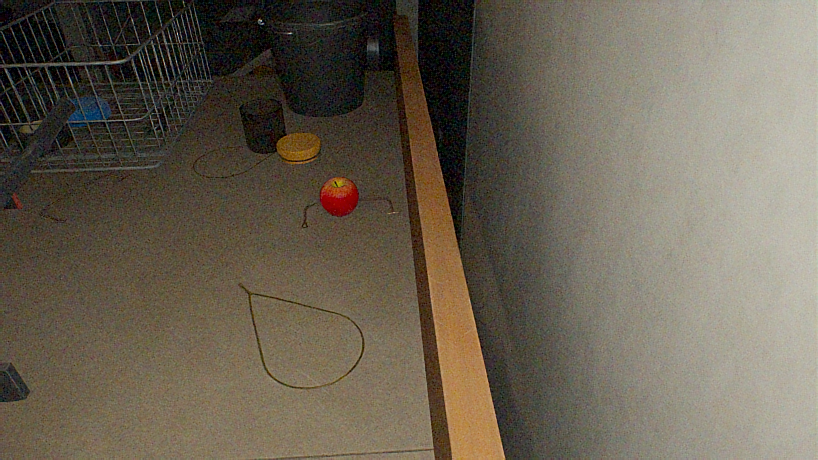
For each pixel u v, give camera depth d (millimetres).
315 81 1395
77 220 1076
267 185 1179
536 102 1126
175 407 713
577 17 875
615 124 750
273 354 786
